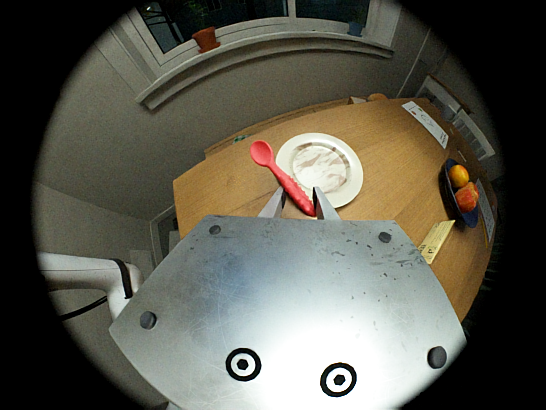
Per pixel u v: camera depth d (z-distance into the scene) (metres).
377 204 0.222
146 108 0.350
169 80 0.307
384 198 0.223
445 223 0.134
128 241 0.718
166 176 0.768
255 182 0.274
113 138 0.331
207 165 0.310
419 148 0.243
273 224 0.062
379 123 0.288
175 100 0.408
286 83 0.570
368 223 0.054
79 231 0.301
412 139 0.256
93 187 0.395
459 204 0.136
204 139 0.699
